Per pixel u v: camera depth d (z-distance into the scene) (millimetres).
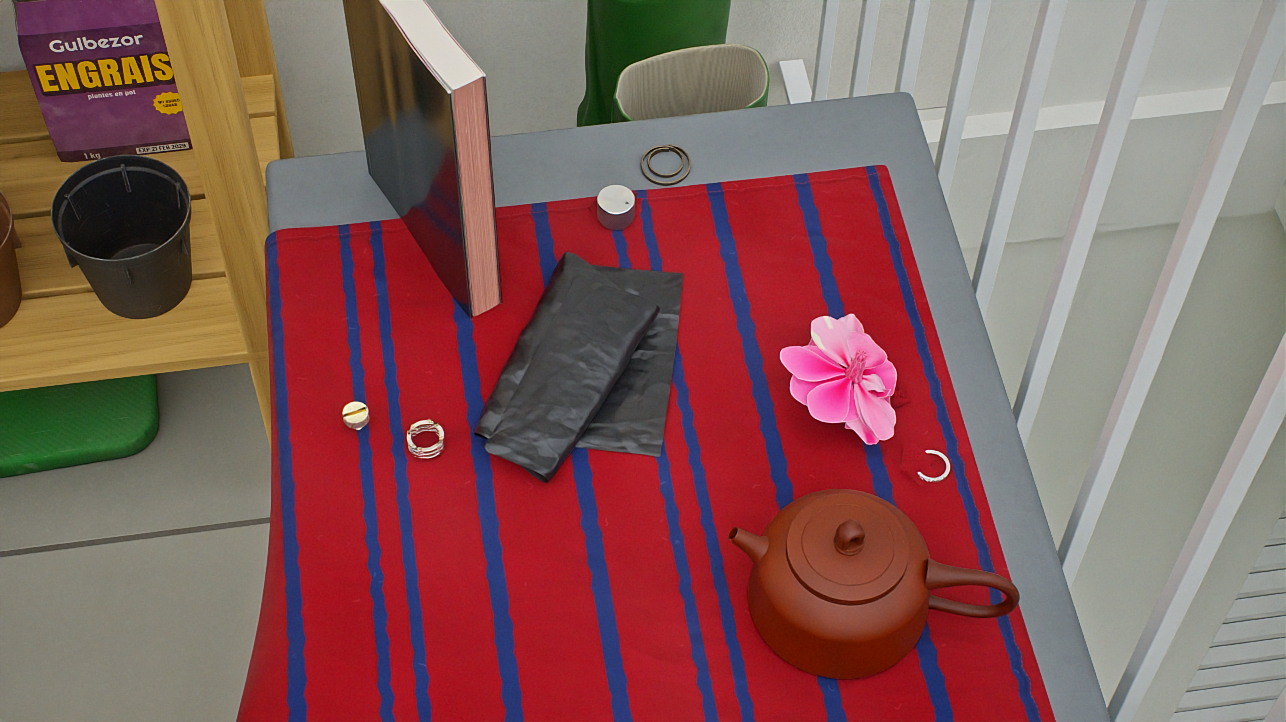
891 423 1200
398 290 1276
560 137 1354
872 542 1098
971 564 1166
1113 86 1076
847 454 1209
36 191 1732
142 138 1738
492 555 1165
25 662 1711
